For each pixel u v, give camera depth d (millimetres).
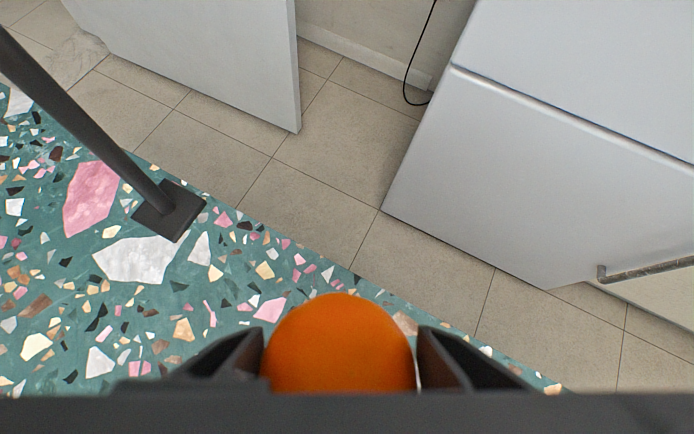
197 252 372
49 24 1409
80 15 1320
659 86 428
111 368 321
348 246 1120
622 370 1028
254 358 99
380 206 1188
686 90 418
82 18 1332
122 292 349
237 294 357
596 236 722
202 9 922
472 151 683
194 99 1312
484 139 641
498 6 438
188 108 1293
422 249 1136
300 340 96
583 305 1100
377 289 371
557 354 1032
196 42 1057
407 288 1079
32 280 347
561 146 573
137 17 1080
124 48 1281
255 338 100
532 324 1063
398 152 1285
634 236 670
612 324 1083
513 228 843
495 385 87
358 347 98
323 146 1270
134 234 375
